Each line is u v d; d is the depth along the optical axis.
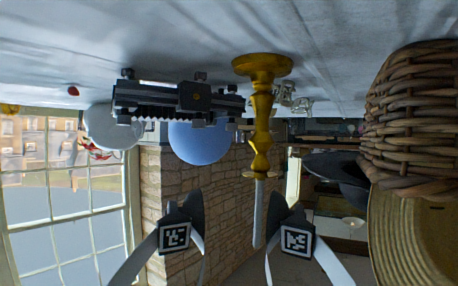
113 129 0.655
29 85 0.362
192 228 0.120
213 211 2.541
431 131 0.153
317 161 0.477
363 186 0.317
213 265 2.570
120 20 0.169
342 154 0.569
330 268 0.085
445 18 0.118
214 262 2.585
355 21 0.156
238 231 3.070
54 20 0.150
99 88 0.445
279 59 0.258
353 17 0.150
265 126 0.289
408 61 0.175
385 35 0.170
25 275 1.120
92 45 0.217
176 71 0.343
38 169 1.259
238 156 2.995
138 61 0.286
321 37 0.194
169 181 1.938
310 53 0.237
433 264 0.188
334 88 0.399
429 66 0.155
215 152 1.399
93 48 0.226
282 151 4.559
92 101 0.621
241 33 0.205
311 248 0.106
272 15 0.161
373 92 0.313
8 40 0.164
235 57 0.276
